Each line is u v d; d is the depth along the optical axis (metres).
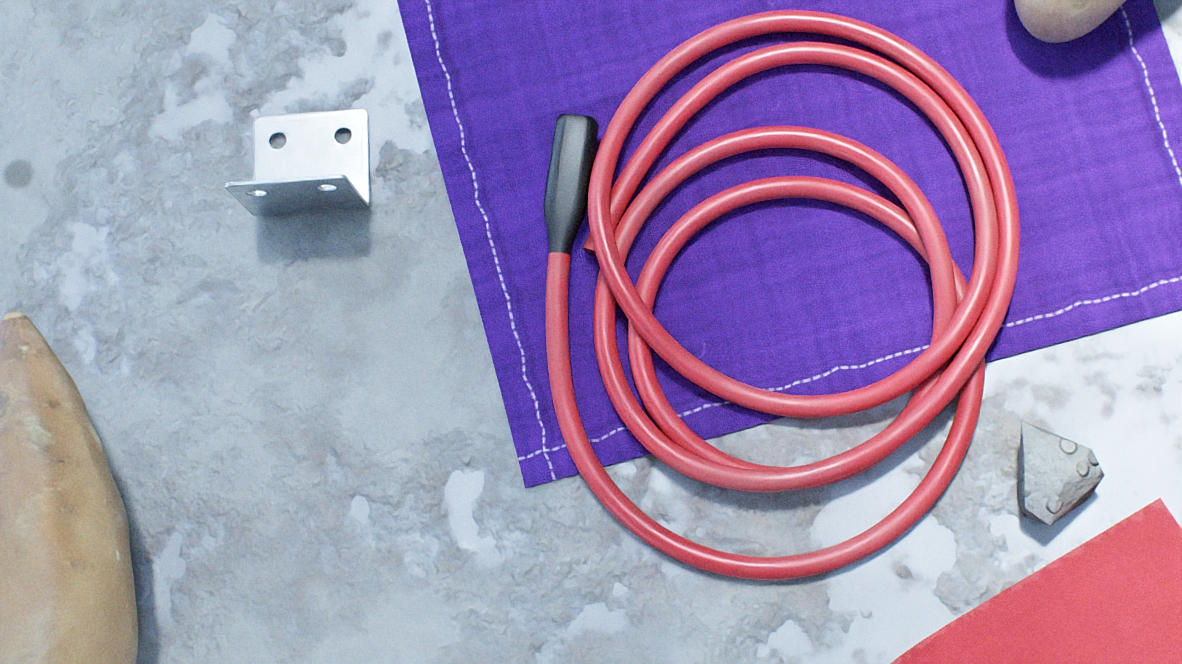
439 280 0.580
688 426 0.562
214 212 0.591
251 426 0.576
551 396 0.568
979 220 0.559
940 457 0.549
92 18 0.609
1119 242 0.562
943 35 0.581
